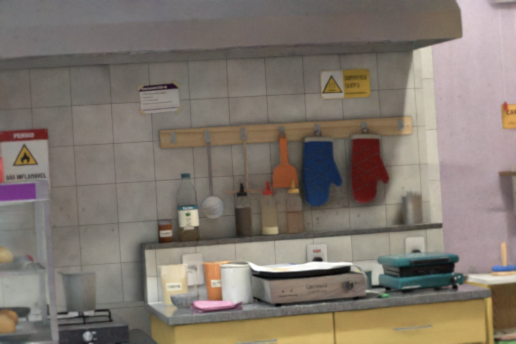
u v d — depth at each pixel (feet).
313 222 18.076
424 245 17.909
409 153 18.355
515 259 18.698
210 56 17.766
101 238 17.500
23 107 17.305
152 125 17.645
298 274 16.147
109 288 17.517
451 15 16.553
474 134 18.584
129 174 17.580
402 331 16.273
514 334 17.854
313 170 17.901
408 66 18.360
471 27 18.586
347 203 18.173
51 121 17.378
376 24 16.356
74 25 15.615
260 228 17.929
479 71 18.605
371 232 17.758
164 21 15.830
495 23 18.659
